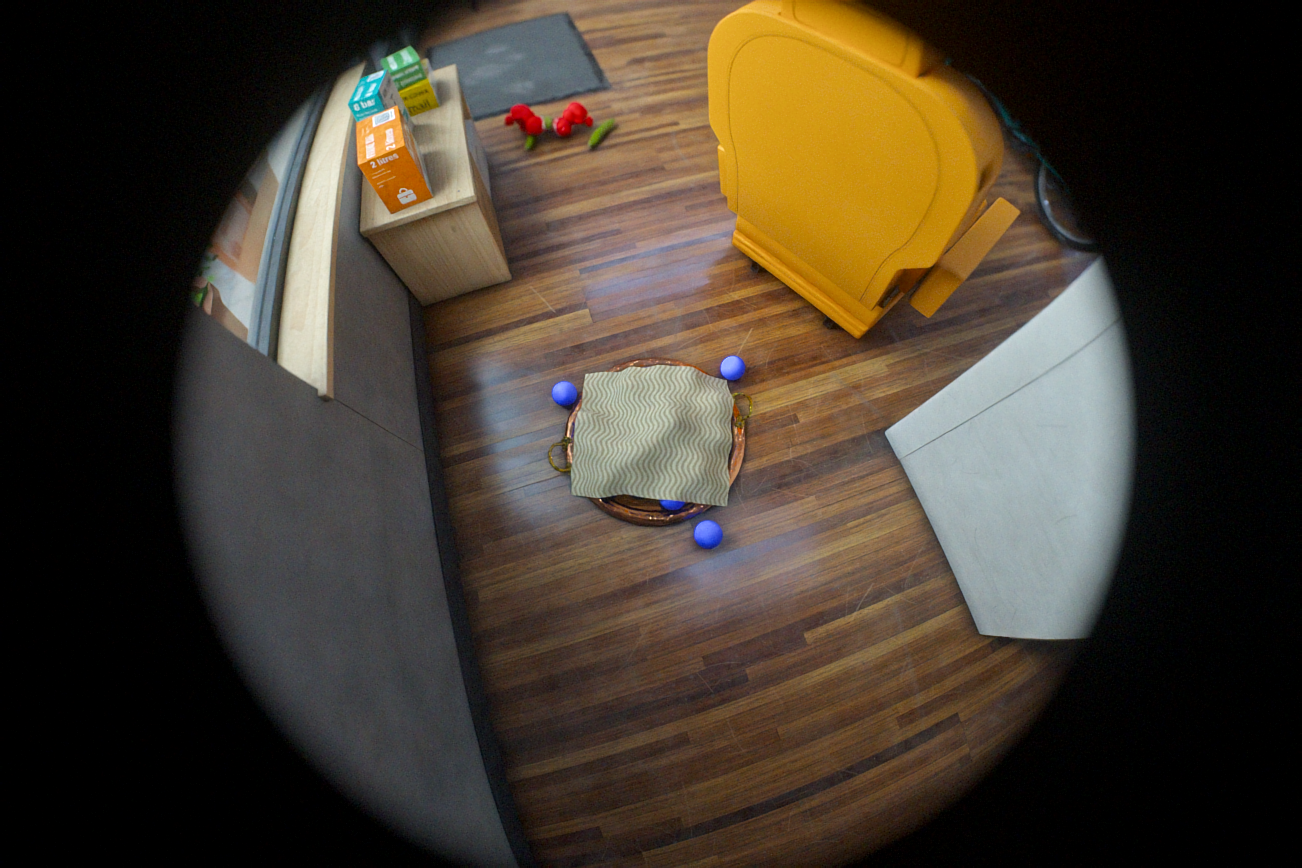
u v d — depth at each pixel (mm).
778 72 658
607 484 1046
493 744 882
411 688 696
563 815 845
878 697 917
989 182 576
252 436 523
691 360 1241
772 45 617
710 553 1048
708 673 951
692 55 1851
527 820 839
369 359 924
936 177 596
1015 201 1484
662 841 821
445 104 1185
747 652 965
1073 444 608
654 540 1062
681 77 1773
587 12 2087
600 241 1411
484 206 1226
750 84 726
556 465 1137
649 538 1064
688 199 1474
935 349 1238
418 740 653
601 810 849
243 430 508
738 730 905
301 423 638
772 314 1291
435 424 1183
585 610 1007
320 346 738
